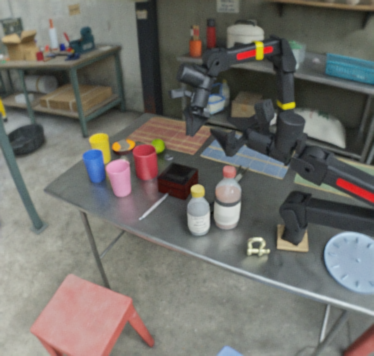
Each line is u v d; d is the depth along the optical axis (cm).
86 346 79.0
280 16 199.1
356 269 65.5
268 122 62.4
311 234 77.4
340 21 179.9
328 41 192.6
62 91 318.5
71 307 90.6
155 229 82.5
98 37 295.3
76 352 77.1
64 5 290.1
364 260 67.5
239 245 76.3
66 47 318.5
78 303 92.1
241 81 249.8
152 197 93.9
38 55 264.3
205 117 89.1
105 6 268.1
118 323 86.5
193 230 78.9
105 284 134.2
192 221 77.0
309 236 76.9
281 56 85.0
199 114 85.7
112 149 116.4
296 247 72.7
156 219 85.7
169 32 254.8
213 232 80.7
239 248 75.5
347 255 69.6
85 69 331.0
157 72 279.4
